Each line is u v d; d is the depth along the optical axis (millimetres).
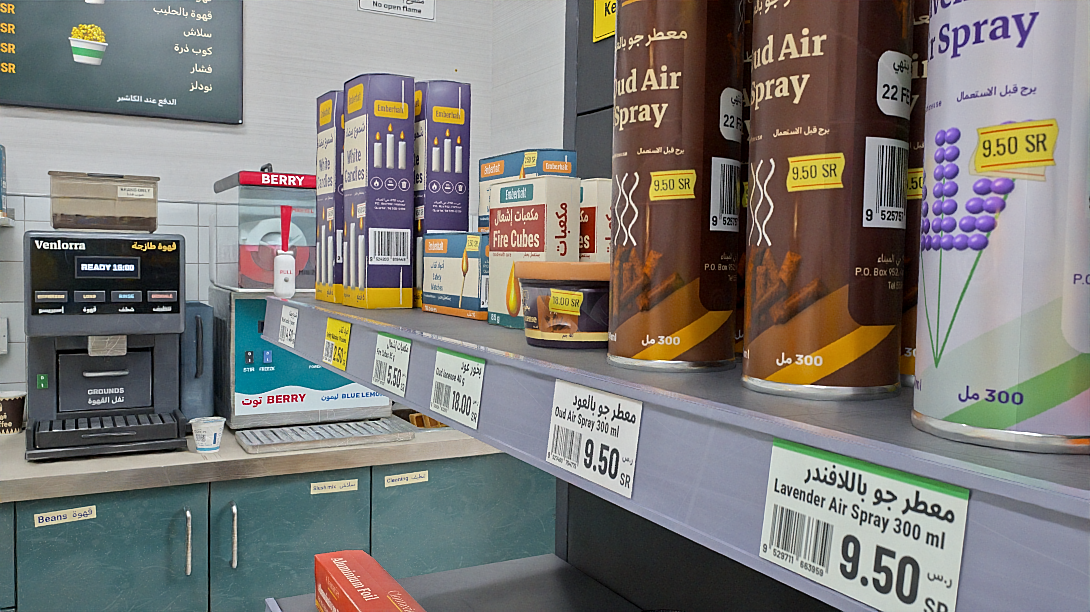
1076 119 221
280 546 1932
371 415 2201
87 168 2233
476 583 961
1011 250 228
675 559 854
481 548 2168
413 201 762
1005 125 228
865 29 298
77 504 1736
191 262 2357
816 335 305
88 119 2228
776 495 247
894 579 210
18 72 2130
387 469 2040
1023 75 225
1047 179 223
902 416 276
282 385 2092
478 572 994
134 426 1849
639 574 908
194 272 2362
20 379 2182
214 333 2242
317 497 1965
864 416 275
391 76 746
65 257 1771
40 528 1708
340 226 824
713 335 373
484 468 2160
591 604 909
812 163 303
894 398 312
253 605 1911
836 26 299
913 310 339
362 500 2015
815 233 304
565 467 348
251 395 2059
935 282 246
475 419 425
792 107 307
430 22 2648
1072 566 176
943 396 243
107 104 2225
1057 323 224
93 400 1940
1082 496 177
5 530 1680
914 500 208
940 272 244
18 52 2127
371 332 582
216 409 2222
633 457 309
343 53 2528
